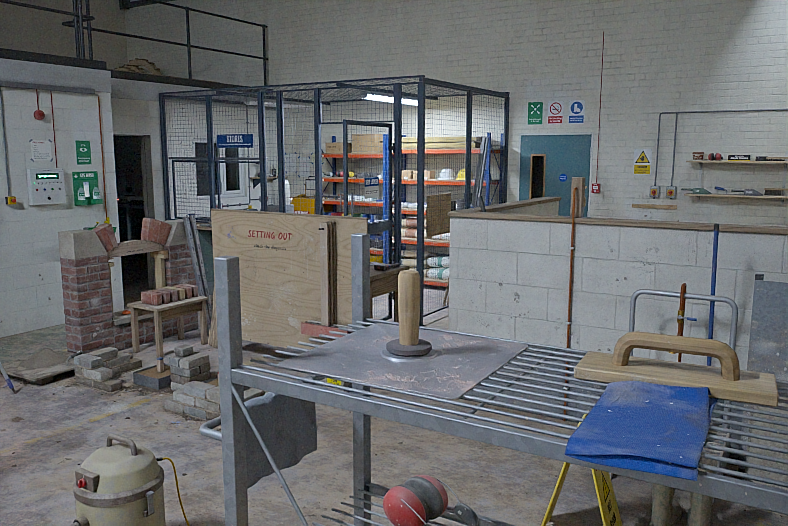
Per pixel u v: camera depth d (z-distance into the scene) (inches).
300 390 42.04
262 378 43.60
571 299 178.48
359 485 60.55
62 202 280.26
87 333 236.66
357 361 45.66
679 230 162.33
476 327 194.16
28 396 201.79
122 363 221.95
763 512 136.85
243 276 232.89
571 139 329.45
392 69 375.42
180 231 267.31
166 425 180.36
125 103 331.81
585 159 327.25
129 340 251.61
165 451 164.60
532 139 339.57
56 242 282.60
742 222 295.55
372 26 378.32
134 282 380.69
